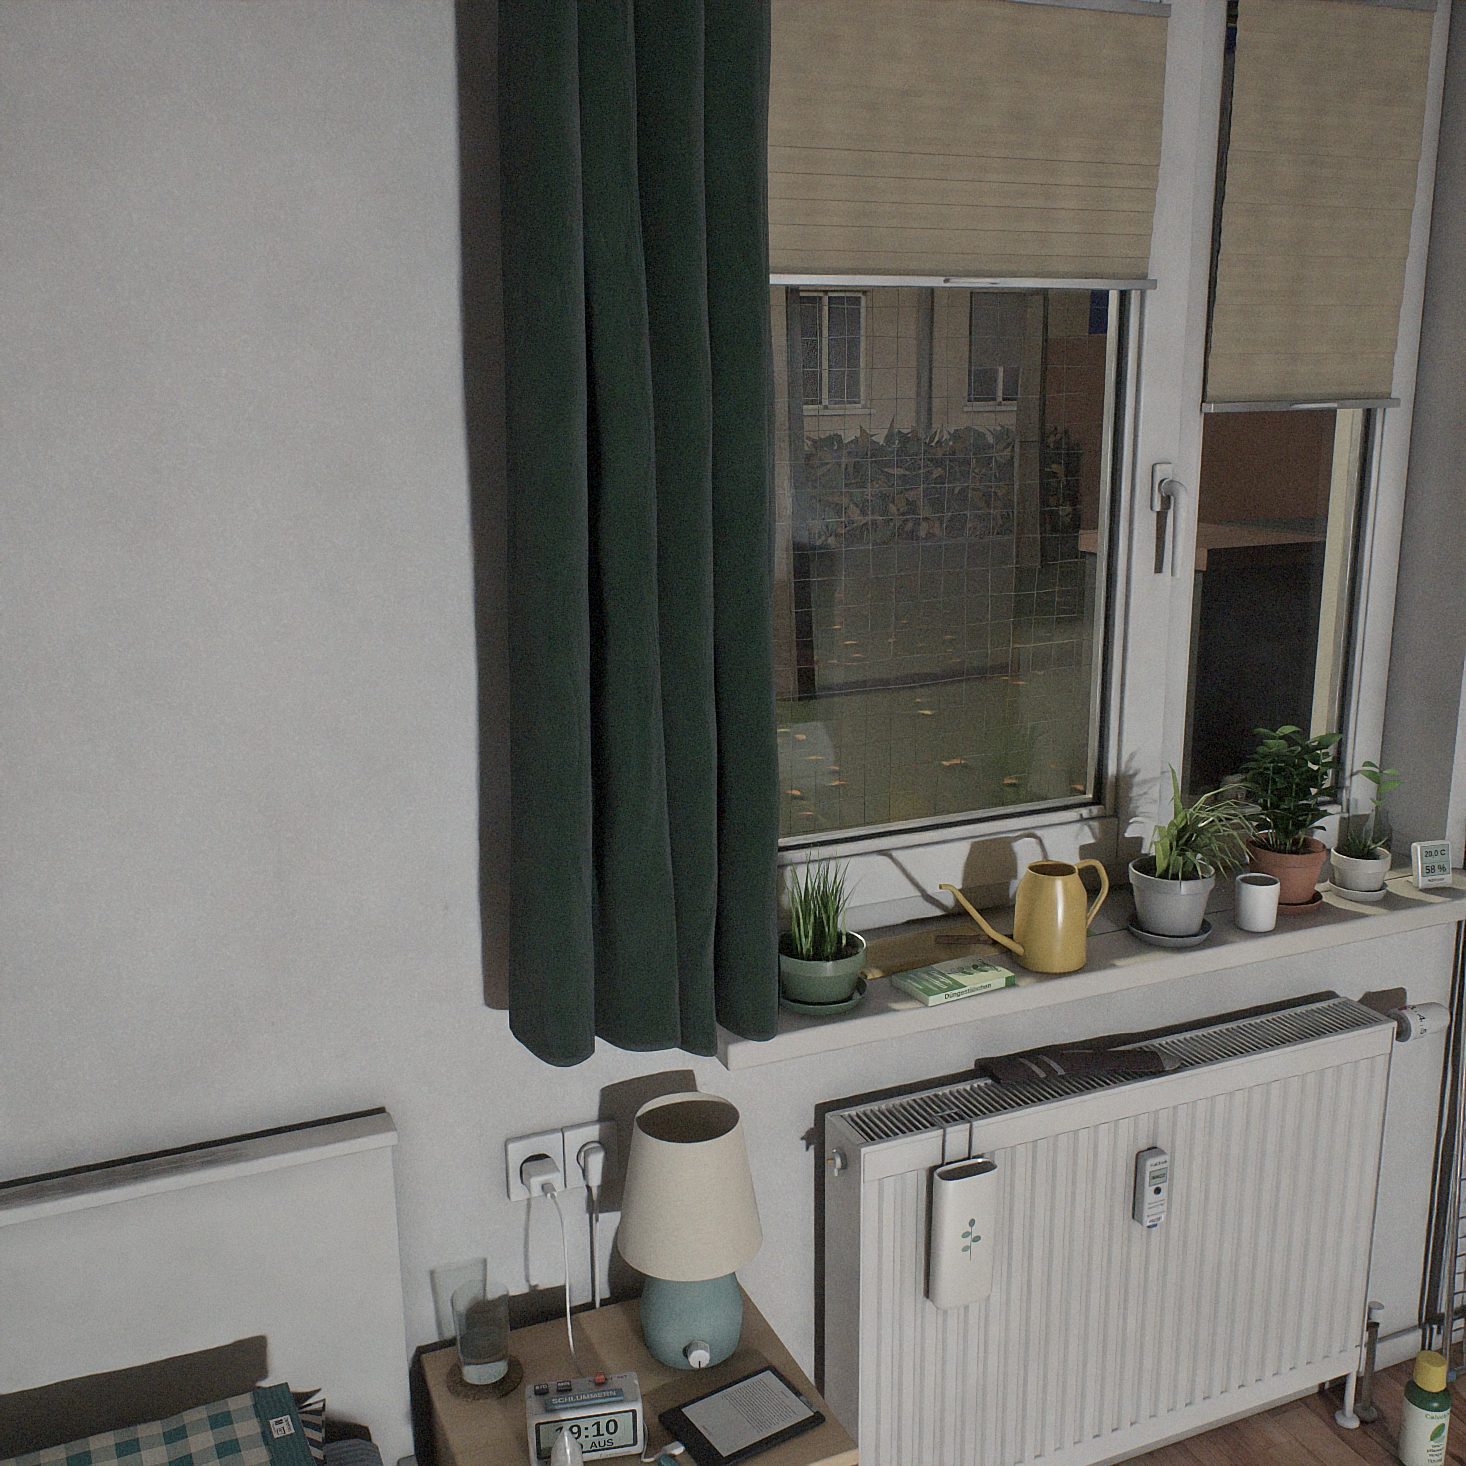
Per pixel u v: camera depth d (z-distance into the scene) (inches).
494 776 66.33
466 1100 69.20
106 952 61.32
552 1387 63.70
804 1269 79.13
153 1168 62.32
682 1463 62.85
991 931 75.90
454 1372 68.60
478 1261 71.27
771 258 70.82
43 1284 61.59
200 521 59.17
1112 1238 80.32
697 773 59.52
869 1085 78.22
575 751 58.35
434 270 60.64
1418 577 91.39
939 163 72.68
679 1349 68.13
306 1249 65.87
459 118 59.76
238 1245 64.58
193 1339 64.69
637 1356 69.78
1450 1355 98.83
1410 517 91.48
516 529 57.35
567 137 52.20
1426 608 91.08
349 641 62.51
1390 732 94.70
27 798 58.84
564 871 59.45
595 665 60.38
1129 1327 82.27
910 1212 74.34
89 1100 62.34
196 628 59.98
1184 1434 93.03
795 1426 64.50
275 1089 65.44
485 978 68.26
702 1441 63.66
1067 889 75.95
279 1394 60.98
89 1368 63.13
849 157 70.76
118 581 58.45
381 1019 66.69
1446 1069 96.27
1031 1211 77.70
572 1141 71.36
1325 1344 89.48
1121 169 76.75
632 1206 67.23
